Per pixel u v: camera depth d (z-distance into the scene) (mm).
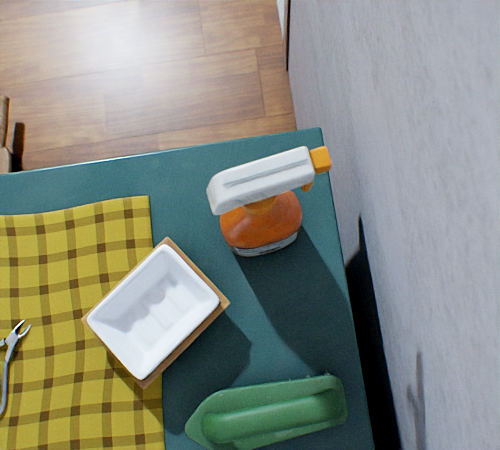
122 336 619
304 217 665
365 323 833
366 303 799
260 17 1588
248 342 643
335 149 885
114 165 688
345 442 618
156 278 634
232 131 1532
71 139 1551
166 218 673
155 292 634
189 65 1573
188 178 681
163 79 1569
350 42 652
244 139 687
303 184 462
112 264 666
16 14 1628
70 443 631
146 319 630
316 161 447
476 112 324
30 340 654
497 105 295
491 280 337
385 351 707
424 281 483
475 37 311
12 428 638
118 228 673
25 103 1577
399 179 518
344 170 826
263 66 1561
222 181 450
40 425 637
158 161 687
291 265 656
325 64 864
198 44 1583
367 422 621
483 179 327
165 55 1582
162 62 1579
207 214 672
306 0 975
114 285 661
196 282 609
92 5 1621
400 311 591
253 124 1533
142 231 670
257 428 545
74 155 1542
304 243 660
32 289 665
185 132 1538
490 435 376
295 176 443
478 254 351
